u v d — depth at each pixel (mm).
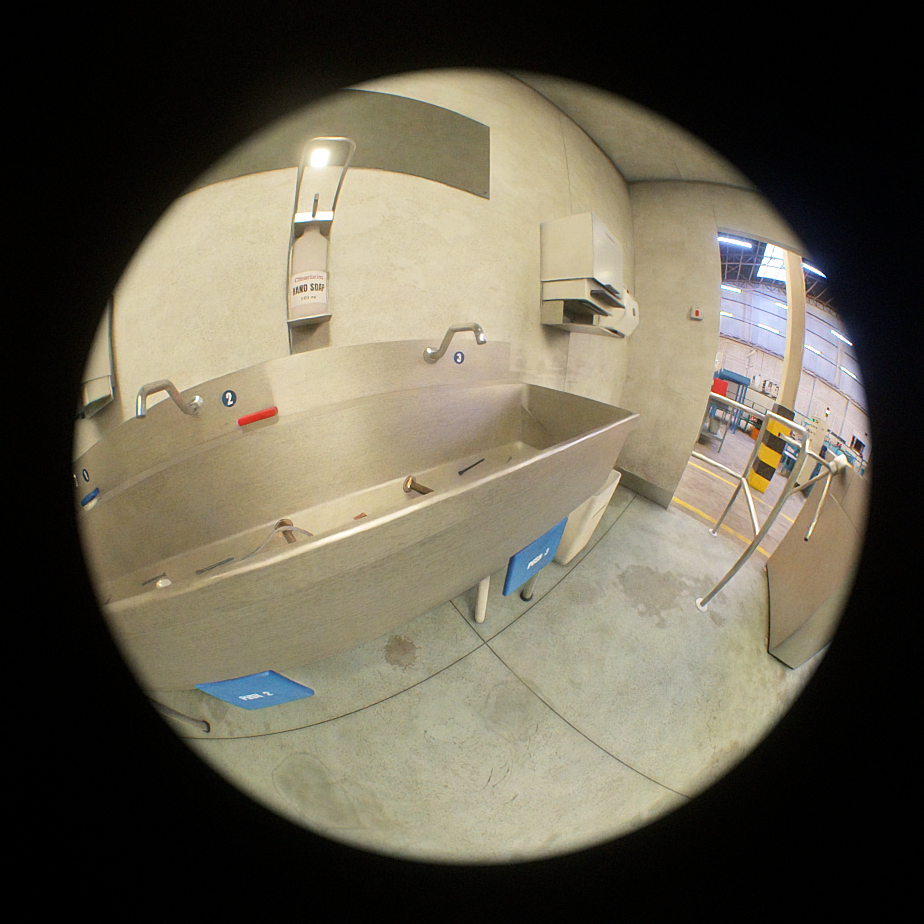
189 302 152
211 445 275
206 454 255
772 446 1309
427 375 590
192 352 208
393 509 156
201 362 234
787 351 800
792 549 457
